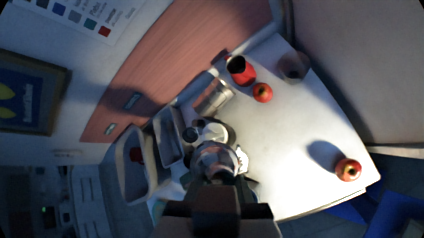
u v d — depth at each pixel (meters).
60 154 0.583
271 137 0.443
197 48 0.433
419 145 0.128
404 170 0.645
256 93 0.431
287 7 0.313
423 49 0.076
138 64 0.396
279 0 0.364
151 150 0.614
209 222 0.079
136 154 0.670
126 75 0.411
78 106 0.425
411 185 0.589
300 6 0.280
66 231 2.000
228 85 0.553
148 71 0.436
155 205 0.661
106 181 3.119
